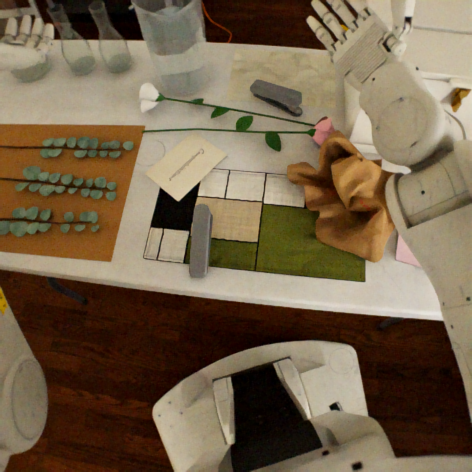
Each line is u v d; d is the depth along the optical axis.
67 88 0.772
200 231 0.574
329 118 0.648
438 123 0.312
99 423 1.144
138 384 1.197
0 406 0.258
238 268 0.589
